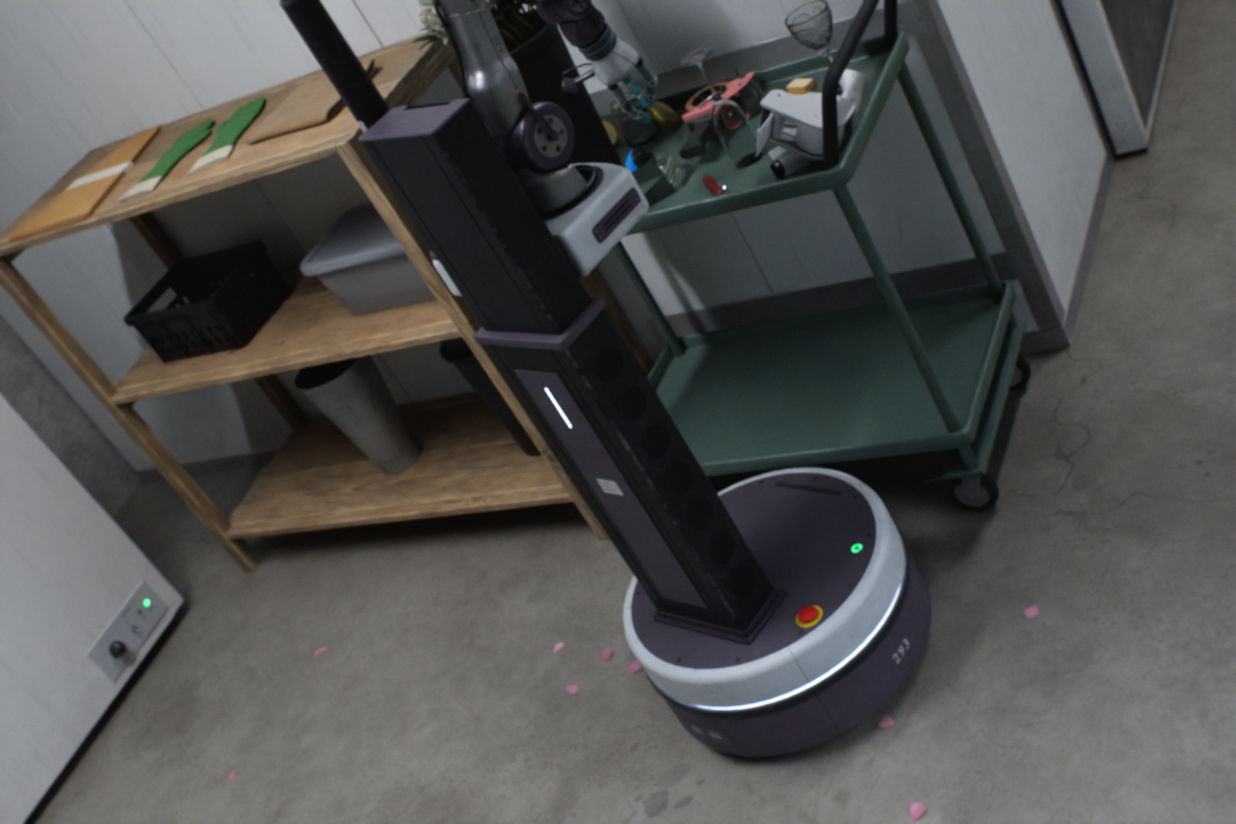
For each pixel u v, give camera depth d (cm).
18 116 381.5
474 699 313.7
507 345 229.4
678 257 334.2
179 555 427.3
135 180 333.4
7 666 352.6
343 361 372.7
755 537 271.9
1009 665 253.1
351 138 282.9
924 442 272.6
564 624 319.1
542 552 343.7
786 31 286.0
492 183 210.6
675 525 238.6
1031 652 253.1
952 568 277.5
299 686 347.7
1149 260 321.9
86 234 403.6
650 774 272.8
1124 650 244.2
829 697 250.0
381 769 310.1
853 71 258.3
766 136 247.3
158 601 389.5
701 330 346.4
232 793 327.8
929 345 299.2
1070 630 252.8
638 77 305.3
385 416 365.7
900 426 283.3
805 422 298.6
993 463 294.8
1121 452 280.3
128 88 360.1
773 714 251.0
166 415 448.2
